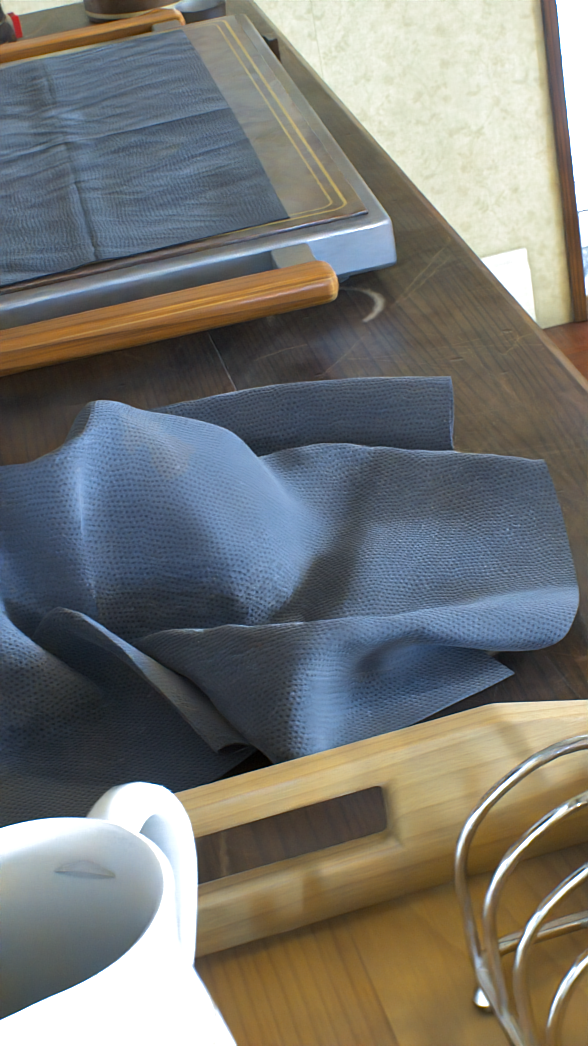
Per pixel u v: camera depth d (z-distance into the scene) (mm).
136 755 714
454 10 2787
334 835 660
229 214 1057
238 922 603
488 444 881
